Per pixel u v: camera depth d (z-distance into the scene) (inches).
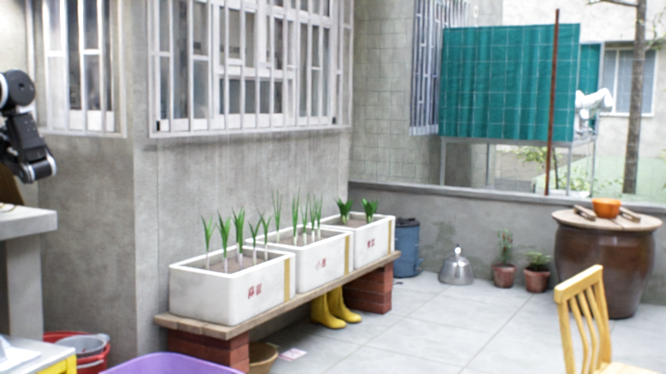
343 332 132.75
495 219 171.75
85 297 104.18
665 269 153.25
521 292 163.25
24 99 69.32
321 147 142.40
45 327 109.83
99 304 102.74
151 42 97.20
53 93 105.62
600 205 145.06
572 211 155.11
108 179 98.97
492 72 234.83
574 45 220.82
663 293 153.97
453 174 283.92
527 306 152.02
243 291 97.94
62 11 97.99
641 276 140.08
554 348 126.09
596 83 279.90
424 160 253.42
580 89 282.88
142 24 95.41
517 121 232.59
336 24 145.46
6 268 79.59
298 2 127.56
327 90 146.94
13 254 80.08
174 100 186.19
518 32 229.21
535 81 228.07
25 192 105.31
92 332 104.20
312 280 115.70
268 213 126.91
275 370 113.51
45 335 101.62
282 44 133.87
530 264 168.47
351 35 147.18
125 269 99.12
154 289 101.73
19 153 69.87
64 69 99.04
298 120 130.77
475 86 238.10
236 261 110.33
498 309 149.42
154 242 100.94
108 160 98.56
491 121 236.74
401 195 184.15
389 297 145.83
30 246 82.03
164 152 101.30
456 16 284.25
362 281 145.62
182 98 110.33
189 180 106.71
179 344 101.72
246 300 98.80
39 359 68.82
